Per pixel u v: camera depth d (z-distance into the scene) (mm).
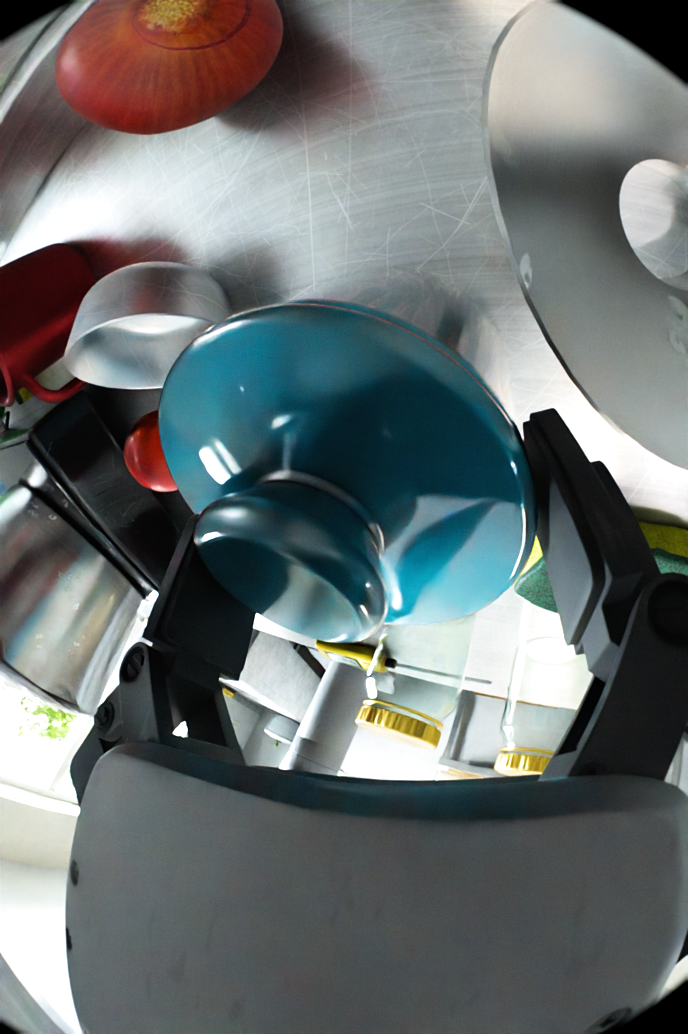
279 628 489
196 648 78
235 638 91
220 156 80
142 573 311
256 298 132
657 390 52
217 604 88
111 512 268
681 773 1452
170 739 57
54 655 248
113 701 75
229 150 77
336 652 403
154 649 75
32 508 272
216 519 63
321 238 101
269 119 64
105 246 127
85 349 122
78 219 113
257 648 1433
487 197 67
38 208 106
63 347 156
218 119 65
